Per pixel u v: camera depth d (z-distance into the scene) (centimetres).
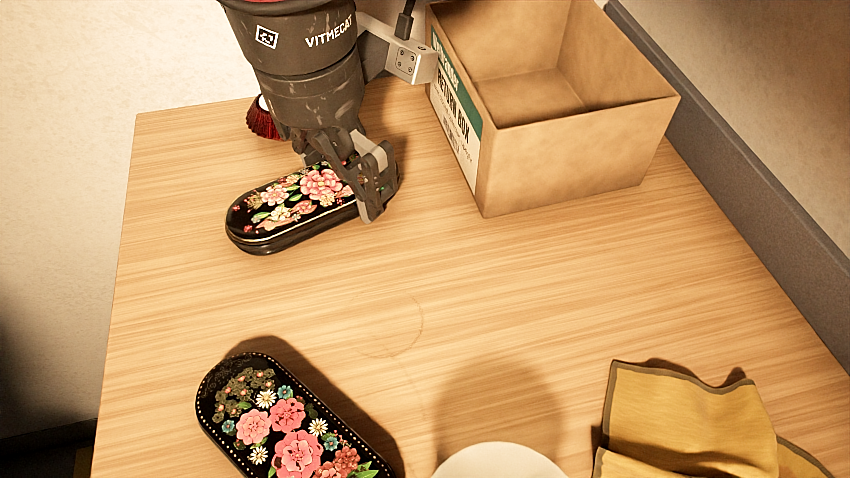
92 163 67.6
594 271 46.3
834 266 39.9
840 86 39.6
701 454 36.3
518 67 62.1
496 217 50.0
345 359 41.3
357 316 43.6
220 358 41.3
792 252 43.4
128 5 54.1
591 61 55.8
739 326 43.1
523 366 41.0
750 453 35.3
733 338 42.5
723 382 40.2
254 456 33.7
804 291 43.0
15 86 57.7
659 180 53.0
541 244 48.1
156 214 50.2
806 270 42.4
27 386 102.9
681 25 55.0
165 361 41.2
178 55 59.4
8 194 68.1
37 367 98.8
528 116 58.1
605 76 53.9
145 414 38.7
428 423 38.3
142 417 38.5
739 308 44.1
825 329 41.7
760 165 45.8
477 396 39.5
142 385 40.0
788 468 36.2
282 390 36.4
